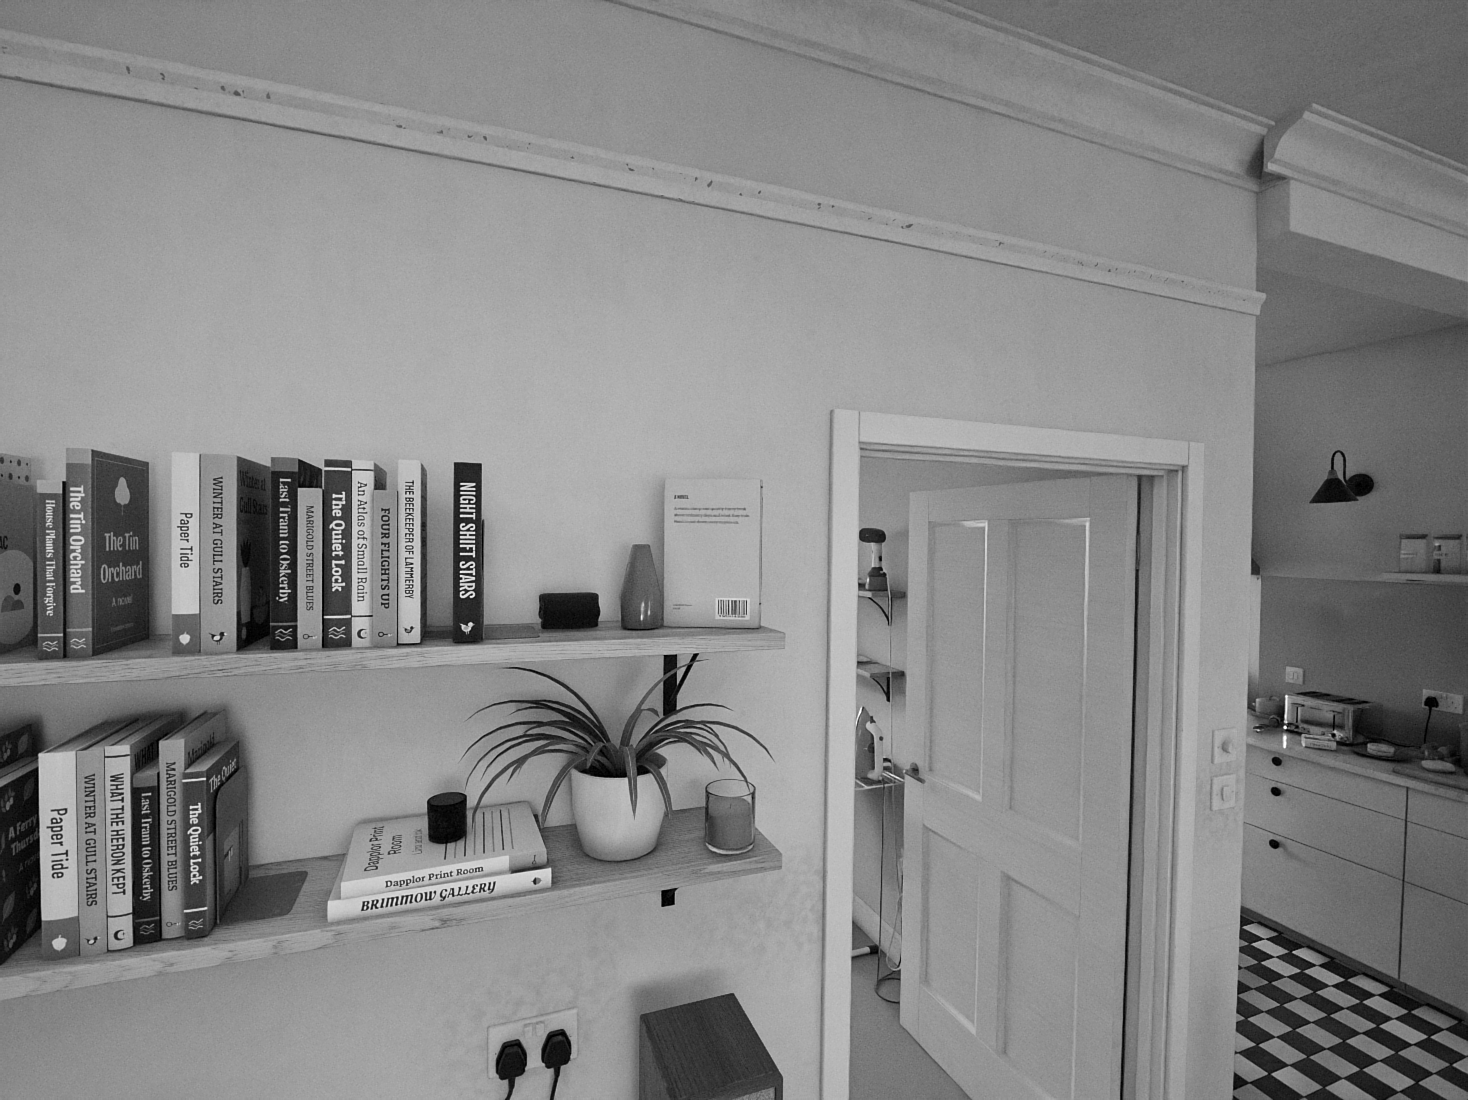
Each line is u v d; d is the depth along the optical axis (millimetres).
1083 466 1587
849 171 1321
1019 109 1452
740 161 1241
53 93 891
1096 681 1823
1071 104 1478
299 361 1001
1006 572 2118
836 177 1311
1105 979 1788
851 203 1296
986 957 2182
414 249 1052
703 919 1243
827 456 1316
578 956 1163
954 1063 2312
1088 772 1843
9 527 797
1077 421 1541
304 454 1005
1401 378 3264
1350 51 1372
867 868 3220
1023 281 1479
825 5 1241
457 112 1070
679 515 1093
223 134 961
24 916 787
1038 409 1500
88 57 886
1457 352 3071
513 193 1103
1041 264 1482
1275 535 3790
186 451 954
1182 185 1650
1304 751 3104
